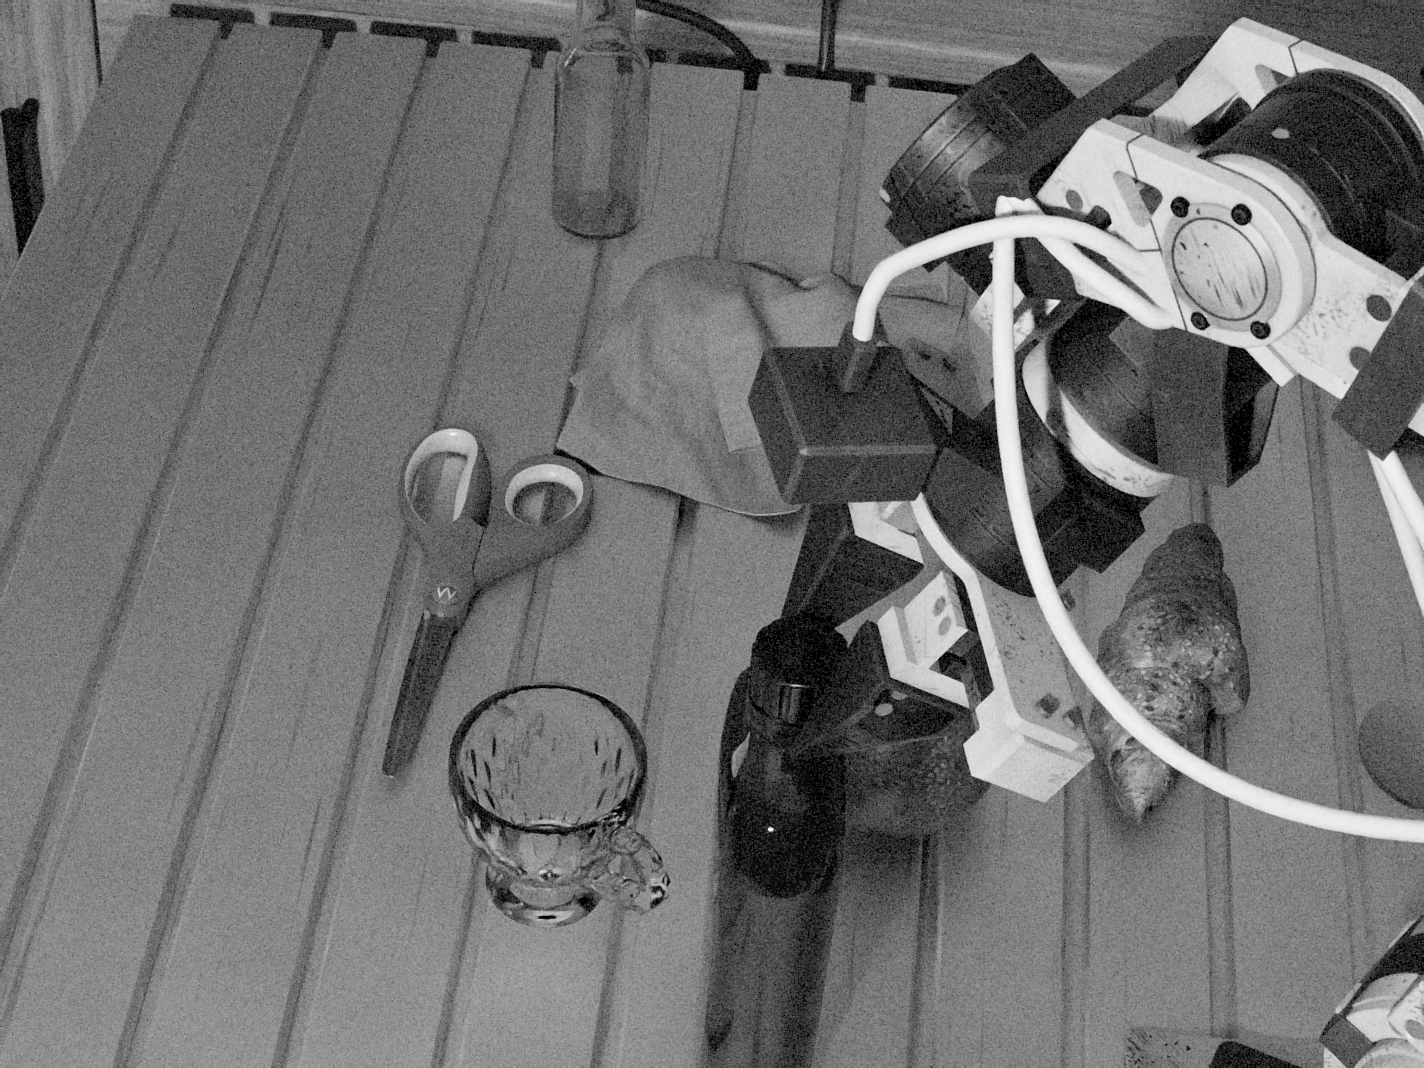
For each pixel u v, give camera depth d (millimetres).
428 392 1232
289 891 1020
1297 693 1132
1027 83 754
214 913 1010
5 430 1195
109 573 1135
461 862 1037
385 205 1350
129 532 1154
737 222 1359
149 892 1014
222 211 1320
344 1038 973
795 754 838
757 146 1387
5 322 1249
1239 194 668
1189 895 1048
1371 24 1546
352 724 1084
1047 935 1030
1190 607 1098
